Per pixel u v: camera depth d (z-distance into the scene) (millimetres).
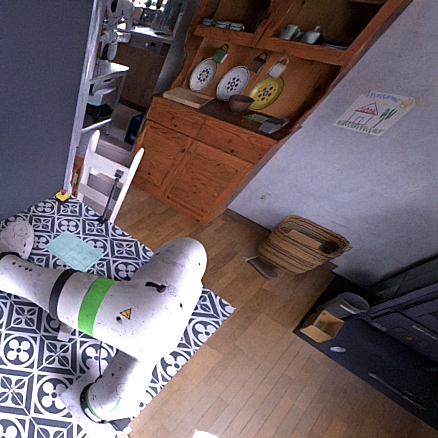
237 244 2357
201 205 2383
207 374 1647
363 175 1783
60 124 1215
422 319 1545
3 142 1086
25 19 814
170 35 3426
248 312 1926
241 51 1931
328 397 1572
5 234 630
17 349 1001
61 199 1513
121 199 2084
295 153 1996
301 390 1595
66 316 443
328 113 1767
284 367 1680
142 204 2698
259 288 2061
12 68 895
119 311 371
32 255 1298
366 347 1765
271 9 1560
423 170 1585
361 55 1500
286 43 1580
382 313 1690
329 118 1775
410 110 1518
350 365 1689
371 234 1894
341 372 1664
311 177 1993
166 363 974
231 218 2577
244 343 1777
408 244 1780
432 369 1648
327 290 2051
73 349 1003
